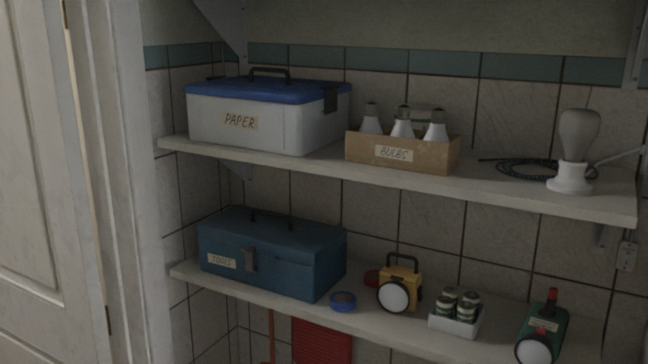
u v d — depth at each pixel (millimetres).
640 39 835
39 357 1539
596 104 987
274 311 1549
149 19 1149
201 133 1149
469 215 1171
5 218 1417
